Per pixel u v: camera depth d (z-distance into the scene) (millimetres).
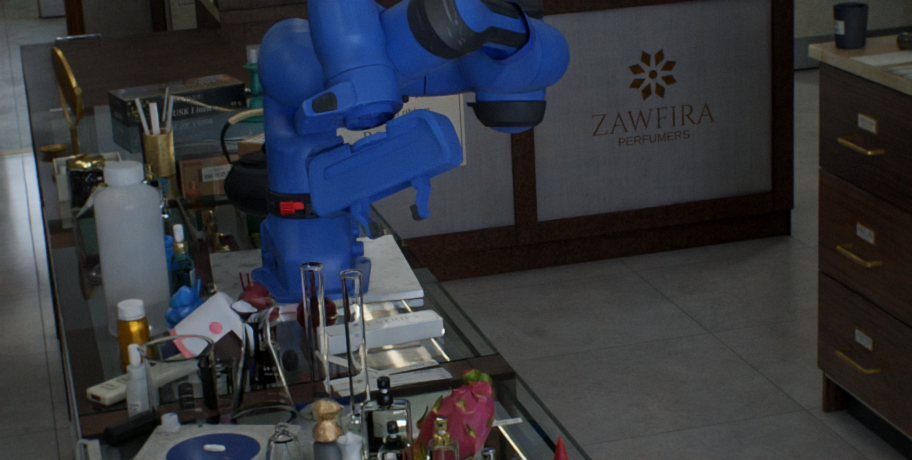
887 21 8198
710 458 4063
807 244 5592
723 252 5560
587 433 4241
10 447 4352
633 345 4802
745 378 4526
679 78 5442
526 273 5464
